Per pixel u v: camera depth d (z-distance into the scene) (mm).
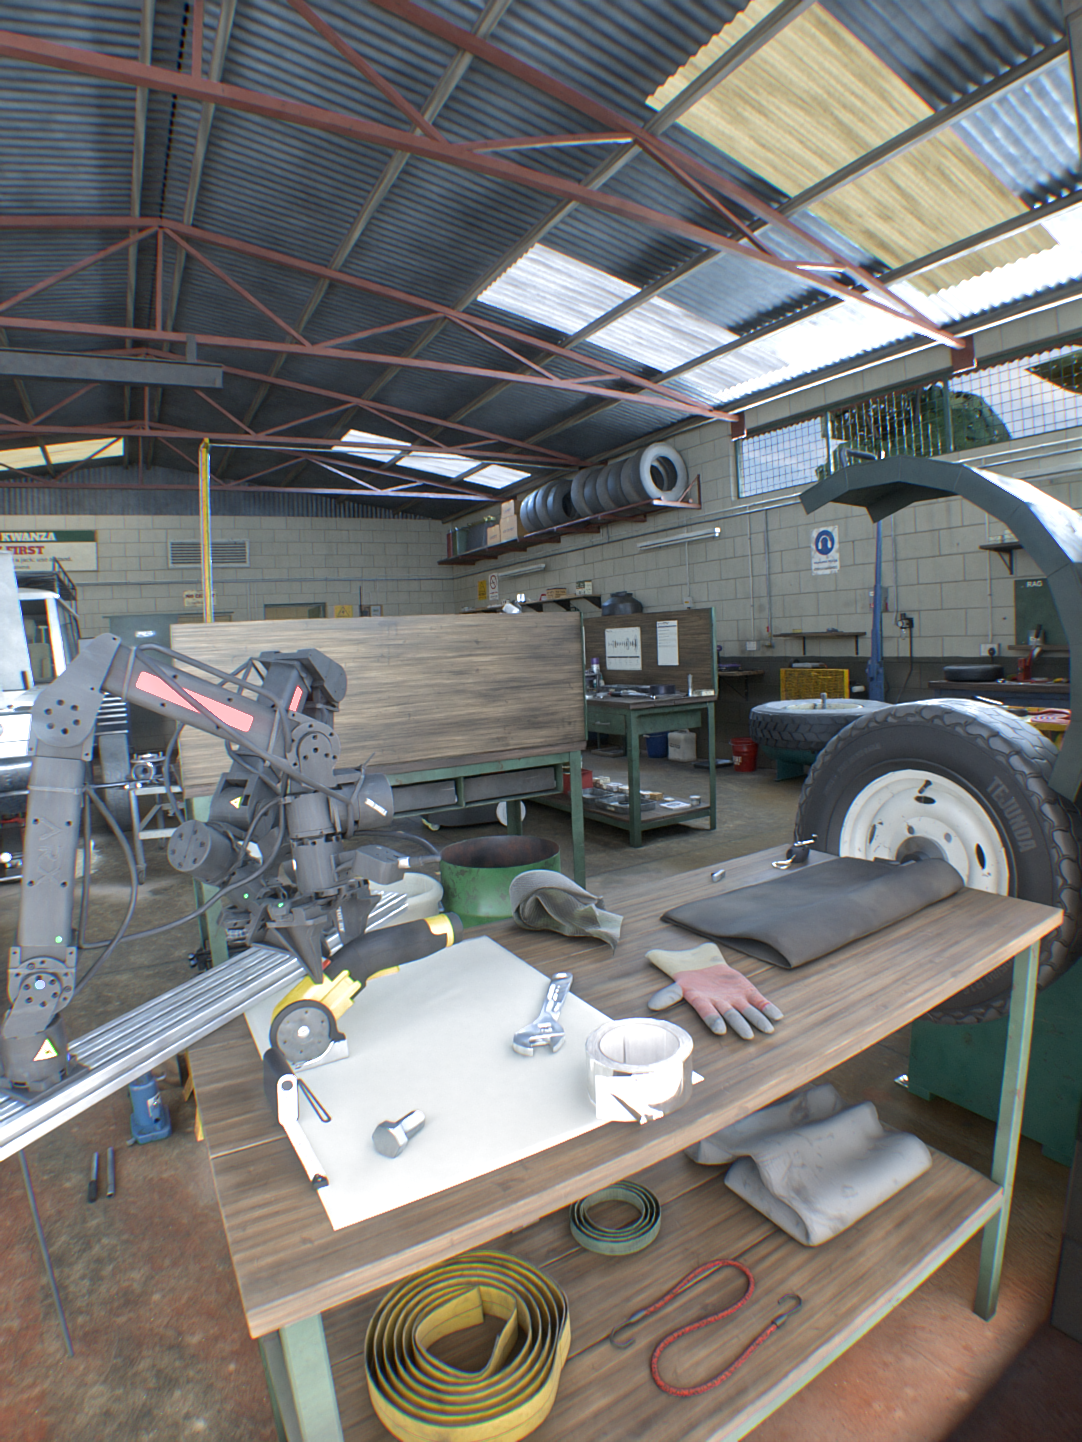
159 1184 1559
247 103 2334
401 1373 797
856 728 1684
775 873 1373
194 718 714
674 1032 722
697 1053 767
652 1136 628
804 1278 962
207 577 6696
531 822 5277
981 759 1417
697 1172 1221
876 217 3806
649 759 7844
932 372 5154
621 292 4993
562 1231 1093
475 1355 863
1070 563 1181
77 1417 983
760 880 1339
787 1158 1100
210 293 5276
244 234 4465
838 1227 1019
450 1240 515
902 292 4520
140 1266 1309
